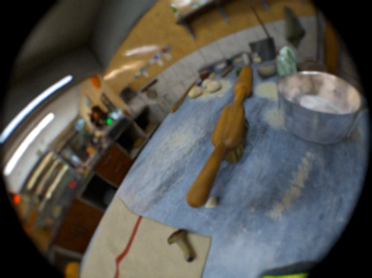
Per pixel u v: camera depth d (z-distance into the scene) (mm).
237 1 412
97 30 862
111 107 2263
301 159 116
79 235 548
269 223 90
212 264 81
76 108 3111
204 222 143
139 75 1393
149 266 101
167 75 1286
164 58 1111
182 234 121
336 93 80
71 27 484
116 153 1280
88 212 769
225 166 207
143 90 1585
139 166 388
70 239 432
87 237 614
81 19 500
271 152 166
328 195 50
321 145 97
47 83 643
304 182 92
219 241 107
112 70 1445
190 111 514
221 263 78
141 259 116
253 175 159
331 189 51
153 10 652
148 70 1300
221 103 412
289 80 181
